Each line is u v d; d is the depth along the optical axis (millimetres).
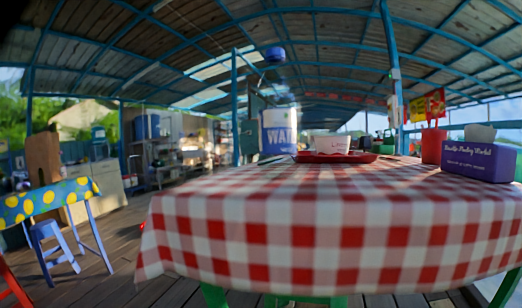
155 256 226
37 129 5573
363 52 3061
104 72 2080
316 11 1867
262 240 196
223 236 205
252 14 2003
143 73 2563
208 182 297
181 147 5768
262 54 3429
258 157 4695
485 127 251
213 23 2082
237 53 2942
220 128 7577
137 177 3774
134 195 3297
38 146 521
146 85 3283
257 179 303
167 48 2334
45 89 1314
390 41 1458
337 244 182
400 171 352
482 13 799
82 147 1890
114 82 2592
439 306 665
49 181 611
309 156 490
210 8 1717
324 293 194
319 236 184
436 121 496
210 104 6474
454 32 1439
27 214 371
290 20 2309
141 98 3930
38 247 540
